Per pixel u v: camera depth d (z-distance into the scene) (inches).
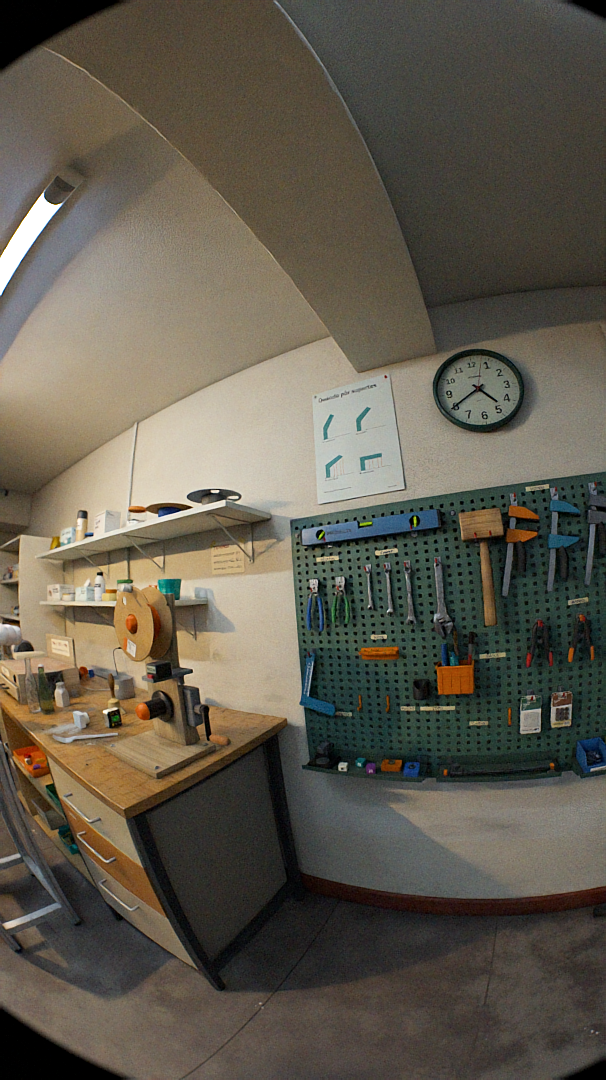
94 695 46.94
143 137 12.44
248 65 6.14
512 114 11.96
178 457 57.33
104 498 66.96
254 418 51.17
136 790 21.47
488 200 23.30
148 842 19.77
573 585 31.61
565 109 9.16
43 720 31.77
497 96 10.35
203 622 50.87
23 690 36.11
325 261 25.67
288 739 43.22
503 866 29.43
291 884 35.79
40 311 28.14
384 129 16.06
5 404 43.32
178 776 25.21
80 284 27.18
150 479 60.07
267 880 33.01
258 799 36.88
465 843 32.14
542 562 33.96
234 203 18.02
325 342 47.83
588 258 28.09
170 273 30.72
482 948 21.48
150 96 6.39
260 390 51.48
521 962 16.67
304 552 44.16
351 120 11.66
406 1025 10.39
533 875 27.43
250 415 51.59
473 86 9.87
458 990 14.89
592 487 31.44
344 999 15.68
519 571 33.07
